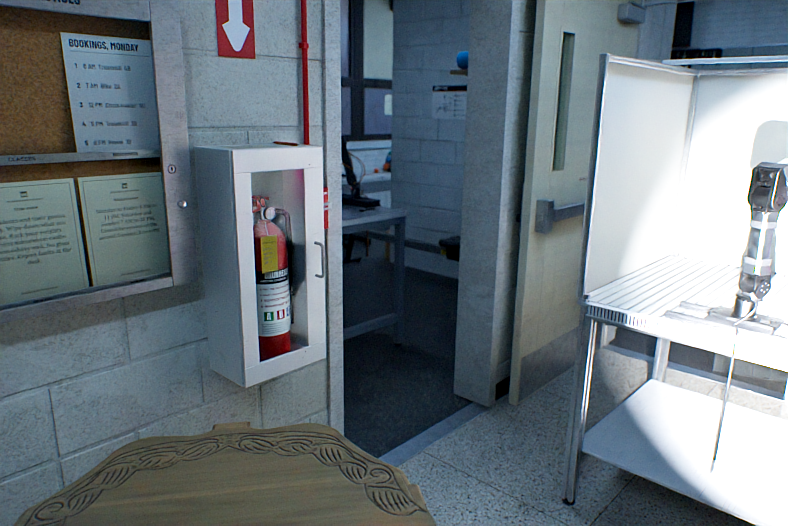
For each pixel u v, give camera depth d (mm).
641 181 2316
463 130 4994
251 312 1612
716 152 2532
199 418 1775
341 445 1305
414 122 5344
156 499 1112
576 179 3072
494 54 2639
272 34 1712
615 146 2081
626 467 2135
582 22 2811
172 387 1688
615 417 2485
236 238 1538
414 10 5116
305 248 1714
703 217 2615
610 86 1965
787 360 1640
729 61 2090
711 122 2524
